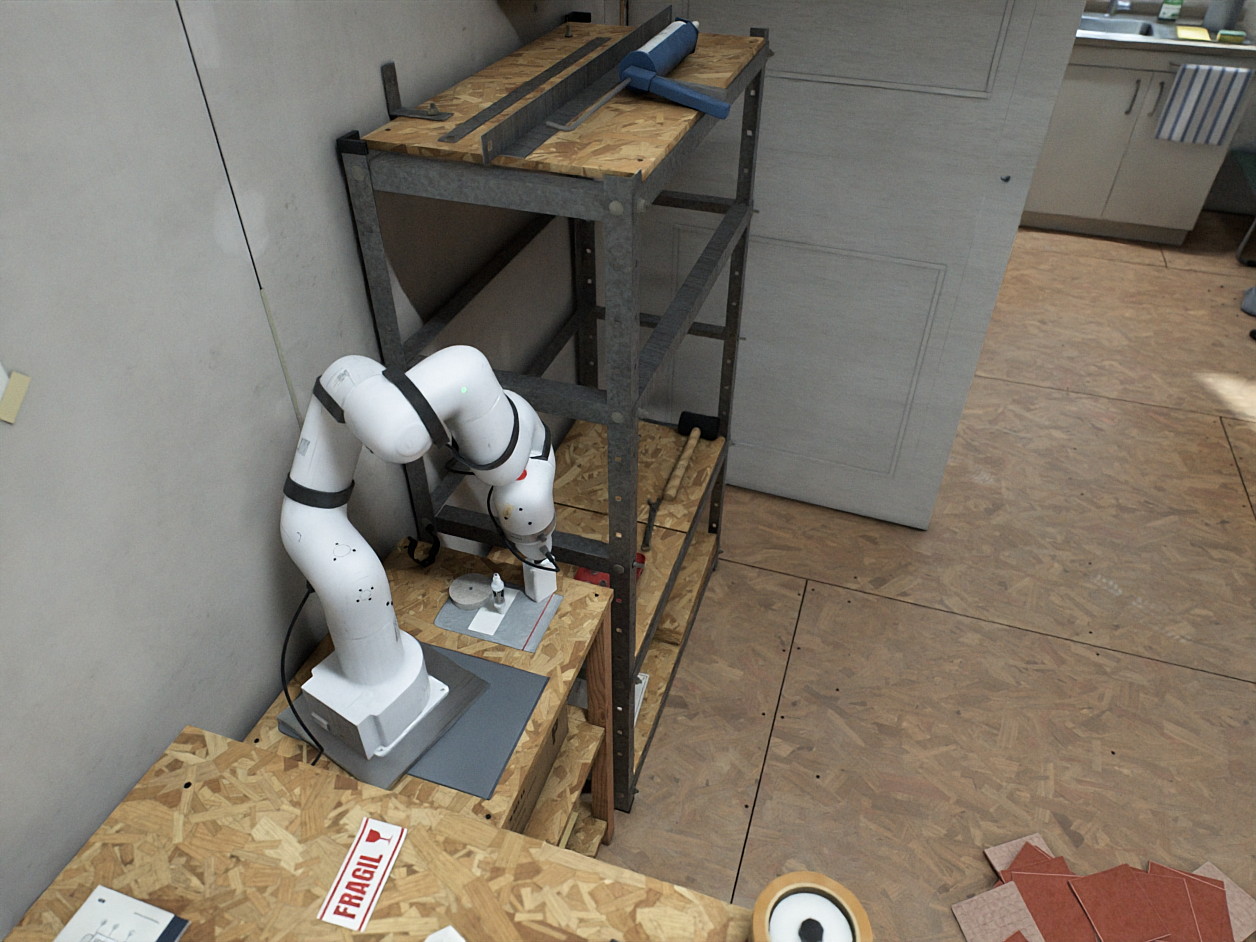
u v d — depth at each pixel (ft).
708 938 2.587
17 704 2.646
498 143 3.437
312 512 3.409
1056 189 13.393
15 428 2.456
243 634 3.625
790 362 7.717
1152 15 13.186
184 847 2.795
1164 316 11.720
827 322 7.357
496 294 5.306
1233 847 5.877
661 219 7.326
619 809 6.049
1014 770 6.323
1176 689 6.898
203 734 3.124
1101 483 8.919
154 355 2.877
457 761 3.631
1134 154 12.773
